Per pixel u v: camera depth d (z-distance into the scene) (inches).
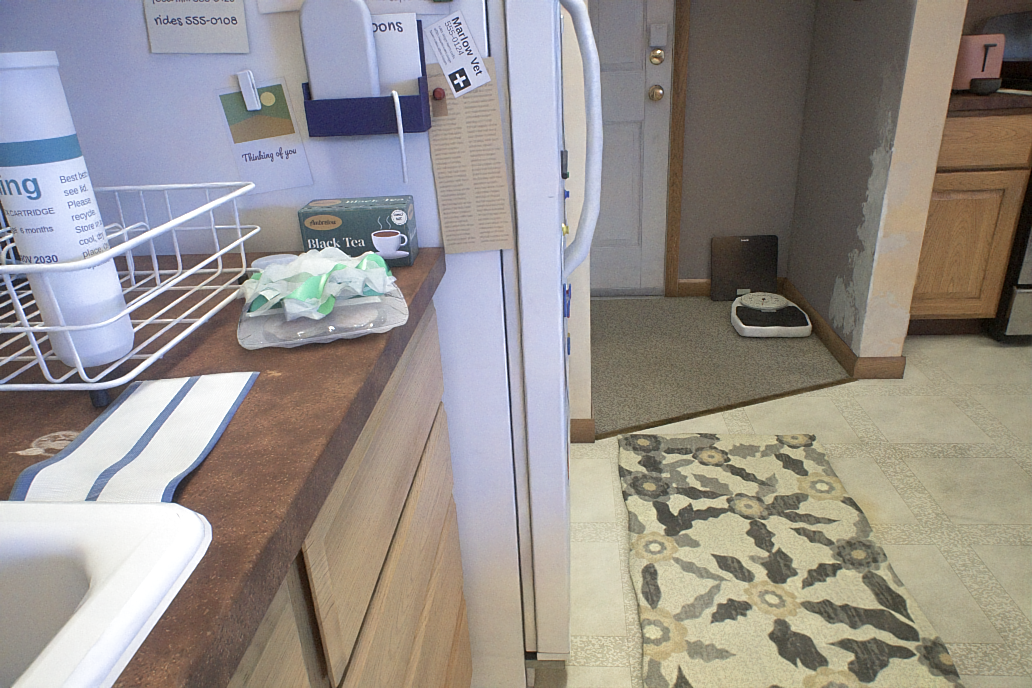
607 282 132.46
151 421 21.20
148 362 23.31
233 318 29.43
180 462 18.91
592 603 61.94
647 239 128.57
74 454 19.42
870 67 91.58
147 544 15.27
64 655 12.53
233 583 14.69
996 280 102.42
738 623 58.65
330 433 20.30
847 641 56.40
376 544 26.28
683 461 81.07
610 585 63.85
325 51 33.76
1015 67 101.93
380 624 26.63
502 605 49.30
